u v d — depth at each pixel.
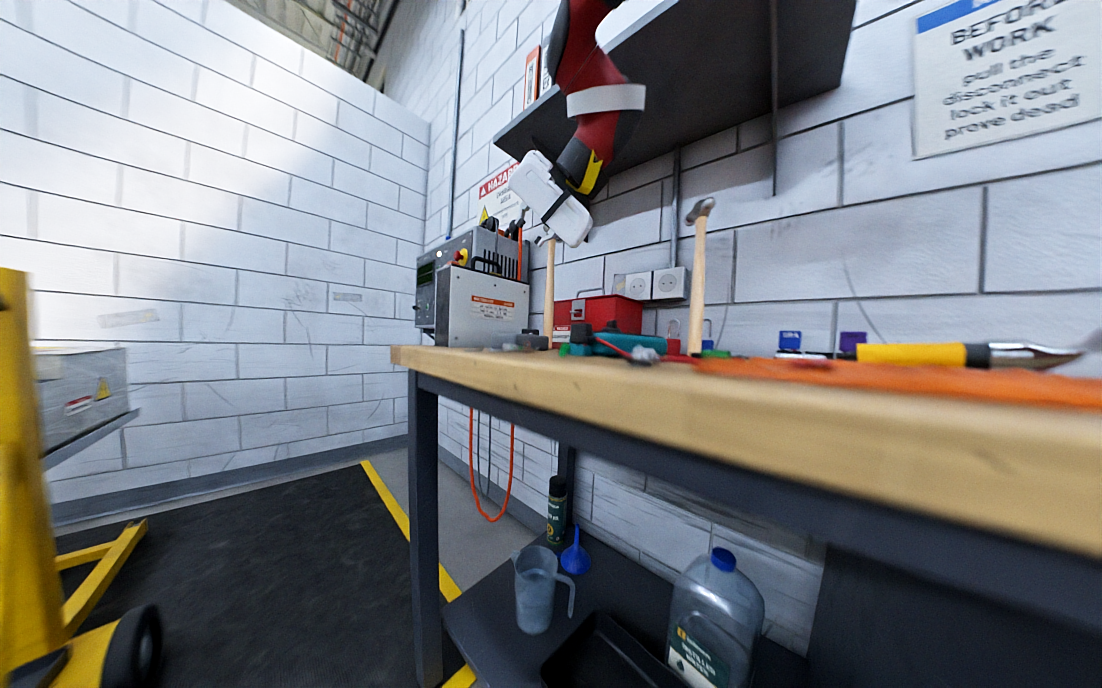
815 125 0.535
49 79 0.785
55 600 0.446
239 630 0.627
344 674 0.573
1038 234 0.350
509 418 0.316
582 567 0.752
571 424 0.251
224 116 1.146
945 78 0.403
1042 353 0.269
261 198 1.290
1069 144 0.327
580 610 0.635
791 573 0.565
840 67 0.464
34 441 0.427
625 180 0.848
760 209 0.608
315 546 0.956
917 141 0.433
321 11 2.840
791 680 0.478
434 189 1.881
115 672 0.408
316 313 1.518
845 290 0.513
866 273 0.491
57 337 0.841
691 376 0.186
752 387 0.143
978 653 0.144
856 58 0.482
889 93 0.455
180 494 1.116
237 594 0.724
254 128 1.236
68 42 0.804
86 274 0.885
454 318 0.521
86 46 0.829
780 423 0.120
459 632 0.564
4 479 0.384
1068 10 0.322
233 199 1.209
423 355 0.409
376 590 0.808
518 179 0.511
